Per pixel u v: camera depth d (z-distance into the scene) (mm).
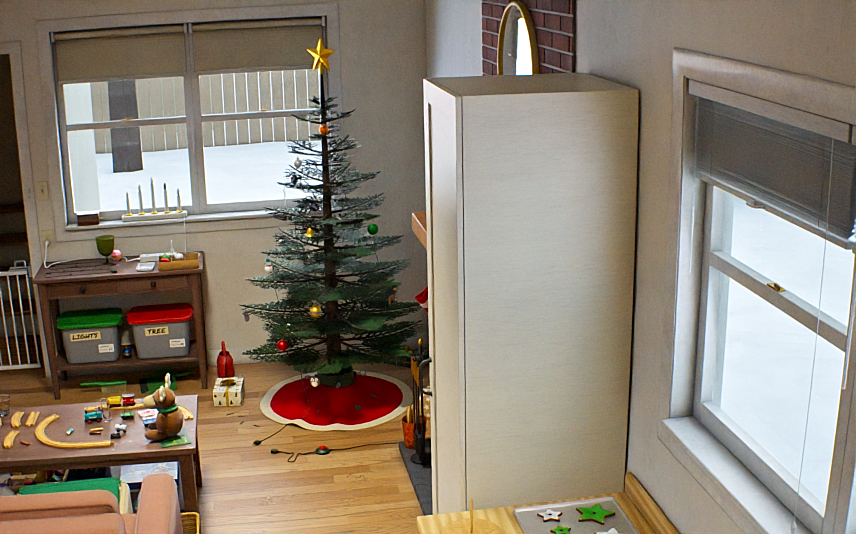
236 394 6072
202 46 6215
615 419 3362
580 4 3556
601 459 3393
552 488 3388
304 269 6158
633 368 3319
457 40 5531
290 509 4917
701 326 2954
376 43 6357
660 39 2910
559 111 3052
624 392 3341
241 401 6100
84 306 6455
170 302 6552
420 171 6623
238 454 5483
